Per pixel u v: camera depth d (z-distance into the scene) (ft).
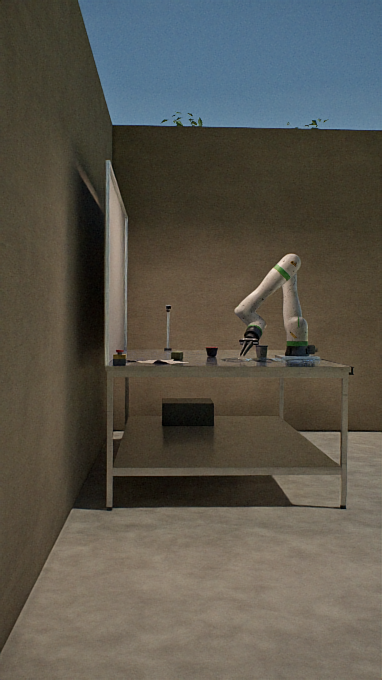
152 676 6.222
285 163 19.636
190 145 19.503
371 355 19.910
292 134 19.620
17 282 7.175
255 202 19.631
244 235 19.646
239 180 19.593
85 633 7.058
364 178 19.747
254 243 19.665
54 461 9.659
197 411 16.091
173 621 7.356
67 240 10.765
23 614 7.497
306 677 6.228
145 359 13.315
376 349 19.911
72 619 7.383
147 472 11.576
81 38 12.316
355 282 19.826
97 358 15.619
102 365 16.864
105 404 17.786
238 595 8.062
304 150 19.648
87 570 8.819
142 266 19.545
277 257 19.706
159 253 19.555
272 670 6.347
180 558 9.289
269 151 19.605
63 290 10.385
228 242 19.632
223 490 12.993
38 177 8.302
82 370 12.826
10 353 6.877
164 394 19.681
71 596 7.992
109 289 11.464
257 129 19.572
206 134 19.513
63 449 10.505
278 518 11.196
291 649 6.754
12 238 6.928
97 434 15.748
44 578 8.536
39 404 8.478
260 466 11.745
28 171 7.702
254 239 19.662
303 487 13.279
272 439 14.397
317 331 19.820
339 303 19.824
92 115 14.209
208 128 19.511
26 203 7.605
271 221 19.667
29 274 7.800
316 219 19.722
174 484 13.430
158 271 19.569
